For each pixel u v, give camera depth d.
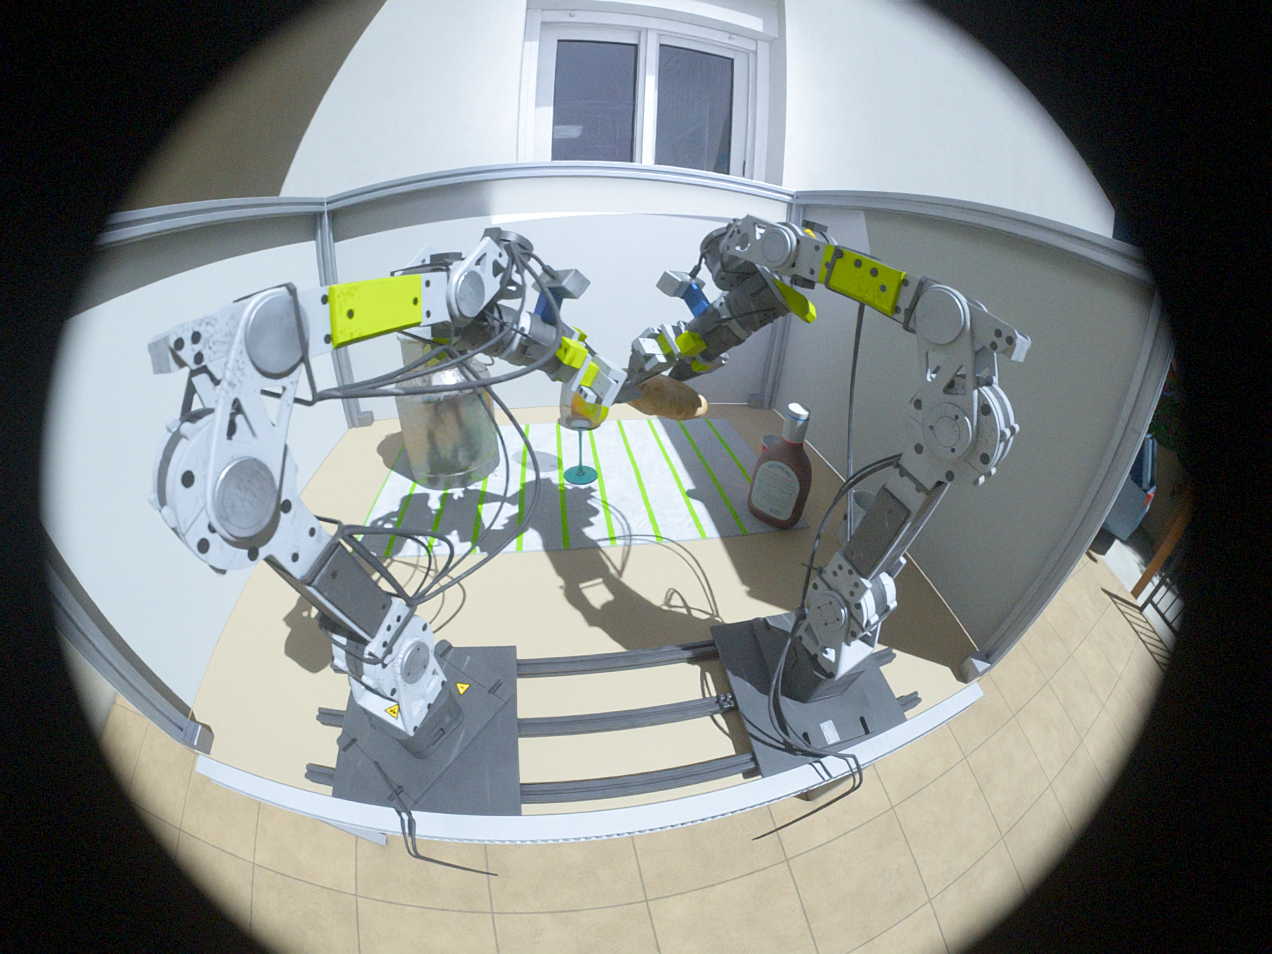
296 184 0.697
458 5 0.476
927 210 0.466
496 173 0.750
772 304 0.403
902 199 0.516
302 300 0.164
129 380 0.257
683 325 0.481
